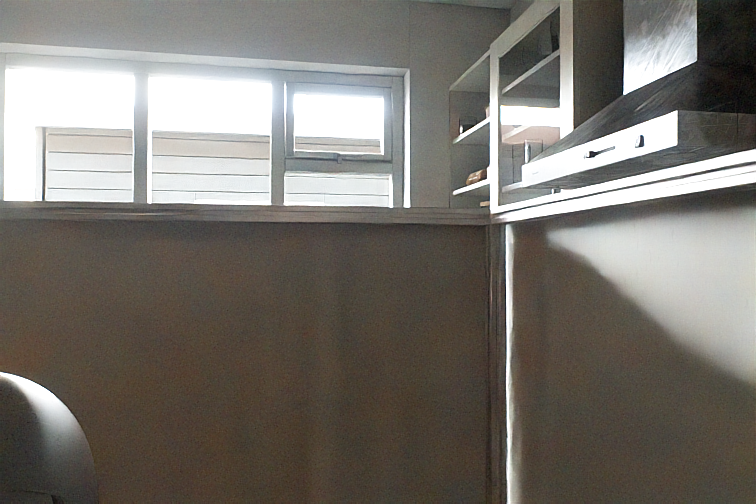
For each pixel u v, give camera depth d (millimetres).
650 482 667
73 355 967
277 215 1001
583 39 1579
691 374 607
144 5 2471
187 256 1003
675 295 630
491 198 2144
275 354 1027
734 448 557
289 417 1031
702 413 593
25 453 322
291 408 1032
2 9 2366
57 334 965
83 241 973
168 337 997
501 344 1066
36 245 965
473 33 2751
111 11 2445
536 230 972
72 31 2415
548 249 927
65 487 329
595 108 1583
